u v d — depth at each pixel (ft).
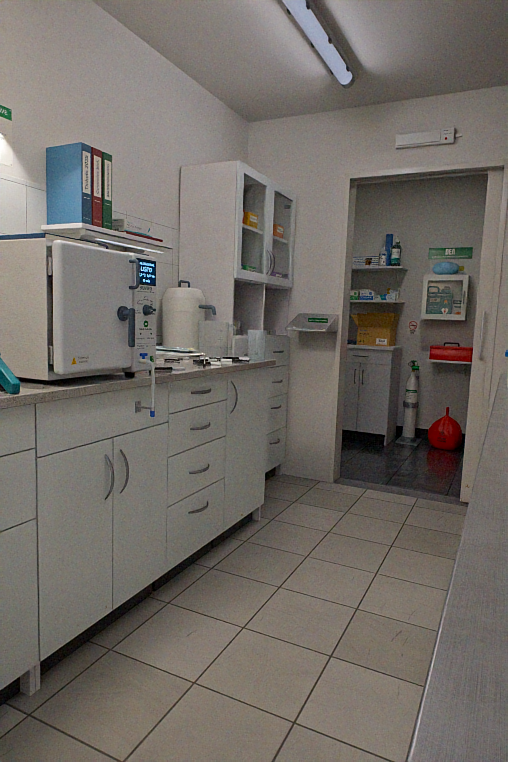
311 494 11.053
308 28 7.589
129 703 4.946
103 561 5.671
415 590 7.230
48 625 5.034
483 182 15.218
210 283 9.653
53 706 4.874
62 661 5.504
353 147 10.974
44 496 4.850
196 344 9.114
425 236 16.061
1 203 6.447
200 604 6.684
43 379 4.958
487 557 1.614
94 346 5.219
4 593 4.542
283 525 9.340
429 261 16.078
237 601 6.786
